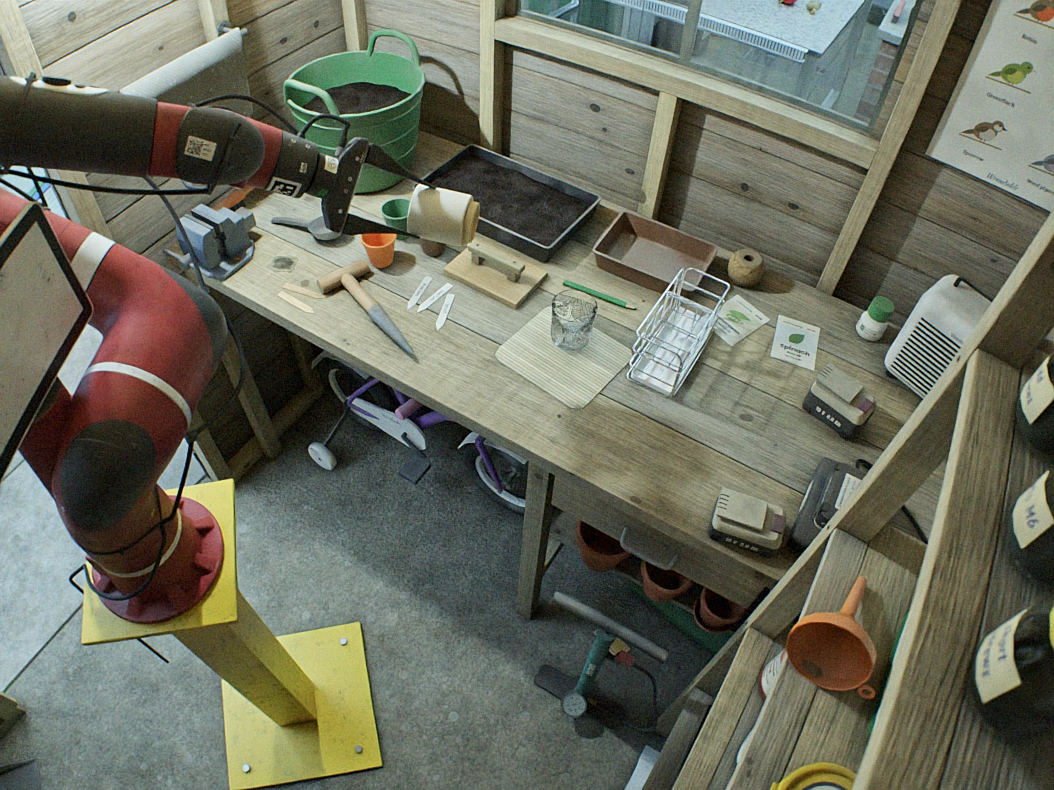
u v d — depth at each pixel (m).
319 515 2.020
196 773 1.544
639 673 1.780
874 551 0.773
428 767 1.607
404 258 1.458
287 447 2.160
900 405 1.277
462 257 1.445
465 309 1.373
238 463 2.061
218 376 1.863
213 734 1.610
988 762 0.336
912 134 1.172
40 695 1.611
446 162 1.591
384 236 1.434
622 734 1.679
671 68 1.333
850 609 0.696
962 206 1.205
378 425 2.084
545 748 1.651
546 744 1.657
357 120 1.398
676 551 1.166
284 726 1.630
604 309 1.391
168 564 0.892
